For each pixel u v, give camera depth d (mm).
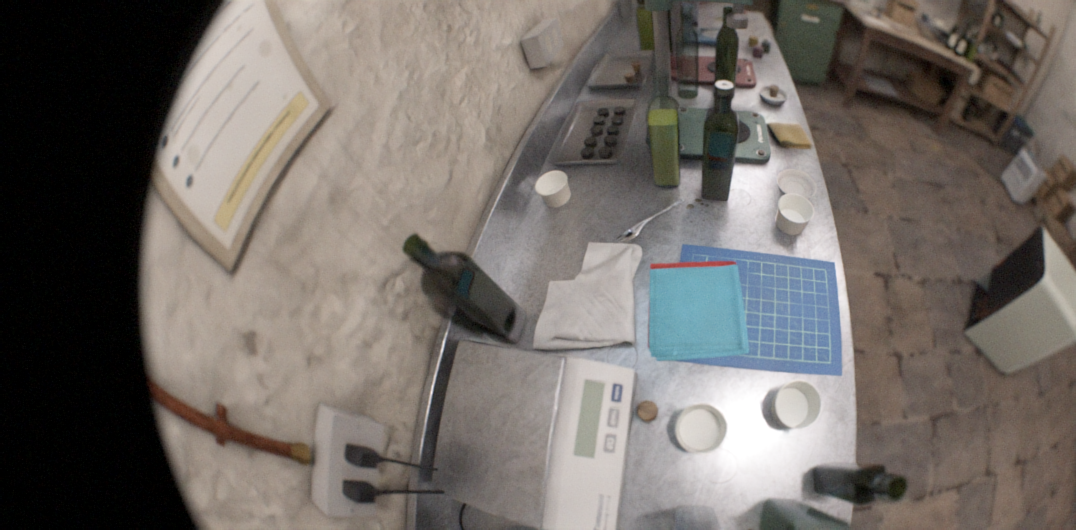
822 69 2153
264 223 142
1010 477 898
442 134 415
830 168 1904
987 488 922
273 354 158
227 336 94
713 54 983
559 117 789
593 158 742
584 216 665
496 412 406
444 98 395
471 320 524
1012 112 1653
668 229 636
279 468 129
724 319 535
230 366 93
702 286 564
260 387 132
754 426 467
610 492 396
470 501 346
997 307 1076
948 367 1280
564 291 587
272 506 94
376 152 292
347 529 199
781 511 402
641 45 982
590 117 825
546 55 607
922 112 2288
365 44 206
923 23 1439
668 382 507
